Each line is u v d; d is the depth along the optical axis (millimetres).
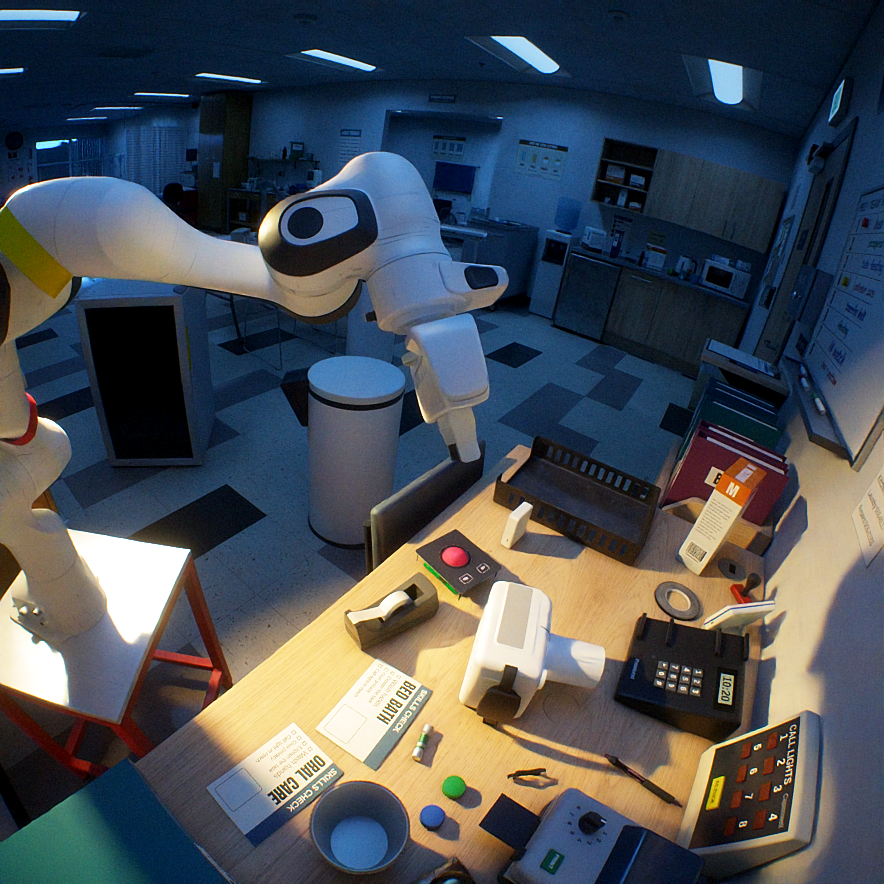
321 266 392
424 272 402
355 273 435
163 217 409
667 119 3873
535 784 523
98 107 6853
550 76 3938
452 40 3262
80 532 895
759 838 339
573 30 2515
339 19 2888
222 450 2242
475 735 580
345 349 3563
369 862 411
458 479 1085
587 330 4742
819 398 949
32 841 261
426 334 351
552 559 908
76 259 362
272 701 575
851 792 296
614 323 4585
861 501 609
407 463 2397
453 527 951
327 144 6297
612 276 4367
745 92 2820
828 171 1628
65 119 7819
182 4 2291
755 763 445
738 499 809
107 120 9338
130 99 6439
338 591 1642
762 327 2728
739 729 598
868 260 872
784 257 2620
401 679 641
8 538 529
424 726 574
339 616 723
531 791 514
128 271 401
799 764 380
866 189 1008
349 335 3222
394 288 405
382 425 1582
